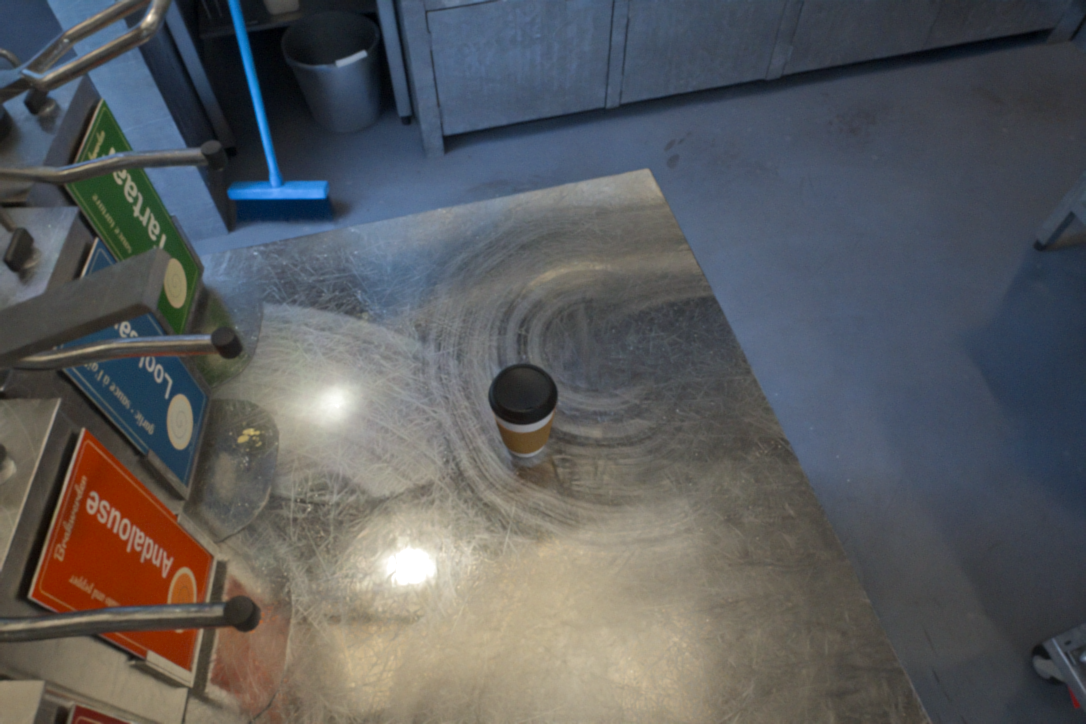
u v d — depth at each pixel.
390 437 0.816
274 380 0.855
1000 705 1.504
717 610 0.717
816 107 2.500
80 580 0.508
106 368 0.622
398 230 0.979
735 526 0.762
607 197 1.013
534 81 2.242
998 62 2.636
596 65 2.255
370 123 2.437
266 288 0.927
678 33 2.241
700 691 0.677
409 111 2.400
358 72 2.254
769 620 0.712
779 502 0.776
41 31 2.723
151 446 0.692
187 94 2.074
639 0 2.118
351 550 0.748
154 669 0.599
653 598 0.723
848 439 1.830
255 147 2.388
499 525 0.762
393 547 0.750
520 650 0.697
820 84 2.565
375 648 0.697
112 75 1.722
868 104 2.509
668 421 0.828
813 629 0.707
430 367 0.865
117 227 0.728
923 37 2.510
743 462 0.801
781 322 2.020
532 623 0.710
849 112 2.487
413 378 0.857
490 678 0.683
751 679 0.683
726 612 0.716
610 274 0.940
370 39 2.366
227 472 0.790
